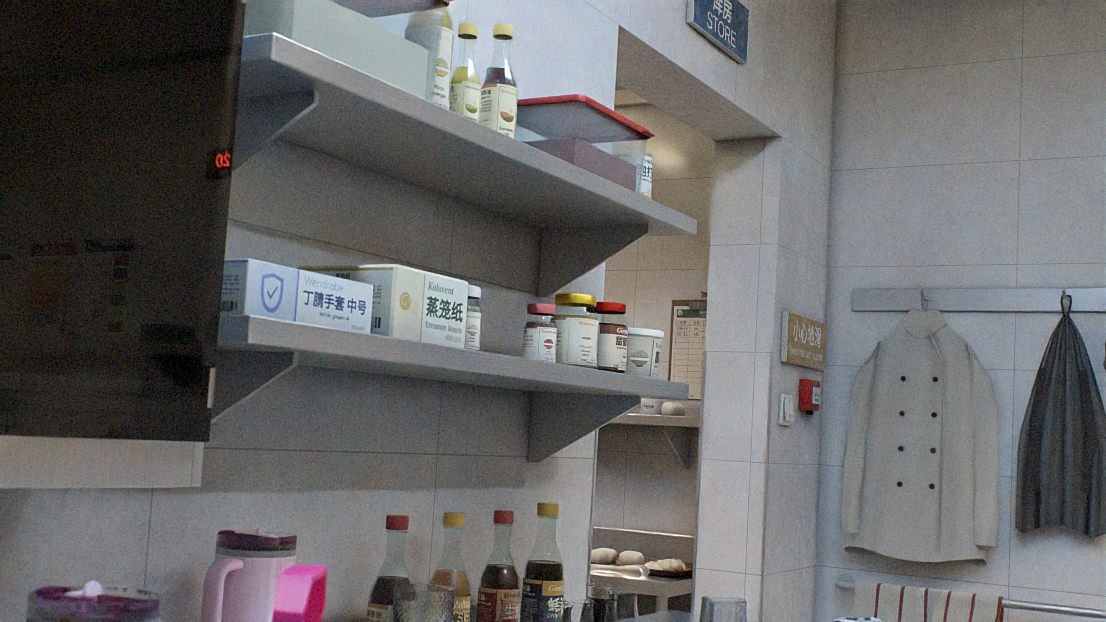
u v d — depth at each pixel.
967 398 3.521
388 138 1.688
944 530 3.508
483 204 2.139
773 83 3.424
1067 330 3.428
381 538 1.938
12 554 1.373
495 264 2.215
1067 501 3.389
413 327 1.636
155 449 1.221
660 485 4.041
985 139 3.651
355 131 1.658
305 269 1.677
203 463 1.616
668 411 3.861
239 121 1.519
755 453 3.422
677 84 3.036
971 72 3.693
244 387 1.468
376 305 1.611
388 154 1.788
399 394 1.975
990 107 3.654
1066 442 3.420
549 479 2.383
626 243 2.258
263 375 1.456
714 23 3.017
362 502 1.897
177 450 1.246
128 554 1.511
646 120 4.212
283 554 1.531
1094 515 3.341
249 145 1.507
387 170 1.901
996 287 3.591
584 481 2.503
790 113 3.544
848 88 3.874
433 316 1.674
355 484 1.882
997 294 3.576
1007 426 3.535
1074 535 3.418
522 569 2.300
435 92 1.719
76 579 1.446
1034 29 3.617
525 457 2.307
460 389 2.123
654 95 3.145
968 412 3.514
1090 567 3.390
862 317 3.774
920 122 3.751
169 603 1.568
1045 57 3.593
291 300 1.443
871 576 3.677
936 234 3.692
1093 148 3.502
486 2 2.186
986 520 3.446
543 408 2.306
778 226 3.464
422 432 2.029
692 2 2.914
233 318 1.331
